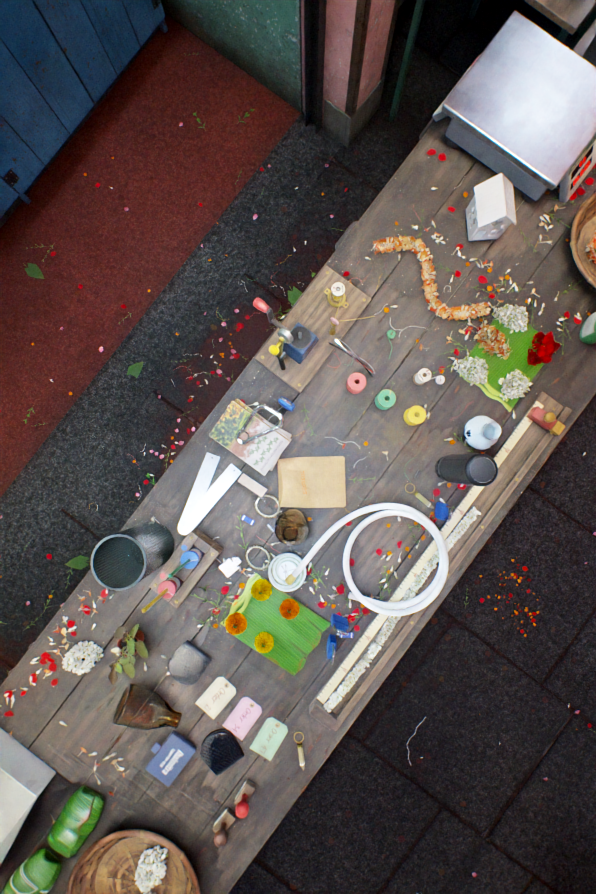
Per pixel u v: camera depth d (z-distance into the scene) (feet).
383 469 3.892
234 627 3.710
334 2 4.629
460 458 3.300
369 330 3.944
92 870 3.706
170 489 3.885
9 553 6.194
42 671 3.820
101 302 6.350
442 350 3.936
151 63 6.496
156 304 6.340
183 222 6.398
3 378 6.304
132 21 5.905
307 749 3.794
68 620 3.838
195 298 6.343
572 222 3.982
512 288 3.959
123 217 6.401
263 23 5.486
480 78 3.612
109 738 3.798
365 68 5.328
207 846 3.758
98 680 3.818
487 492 3.843
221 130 6.455
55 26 5.161
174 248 6.382
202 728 3.800
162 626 3.837
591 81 3.609
